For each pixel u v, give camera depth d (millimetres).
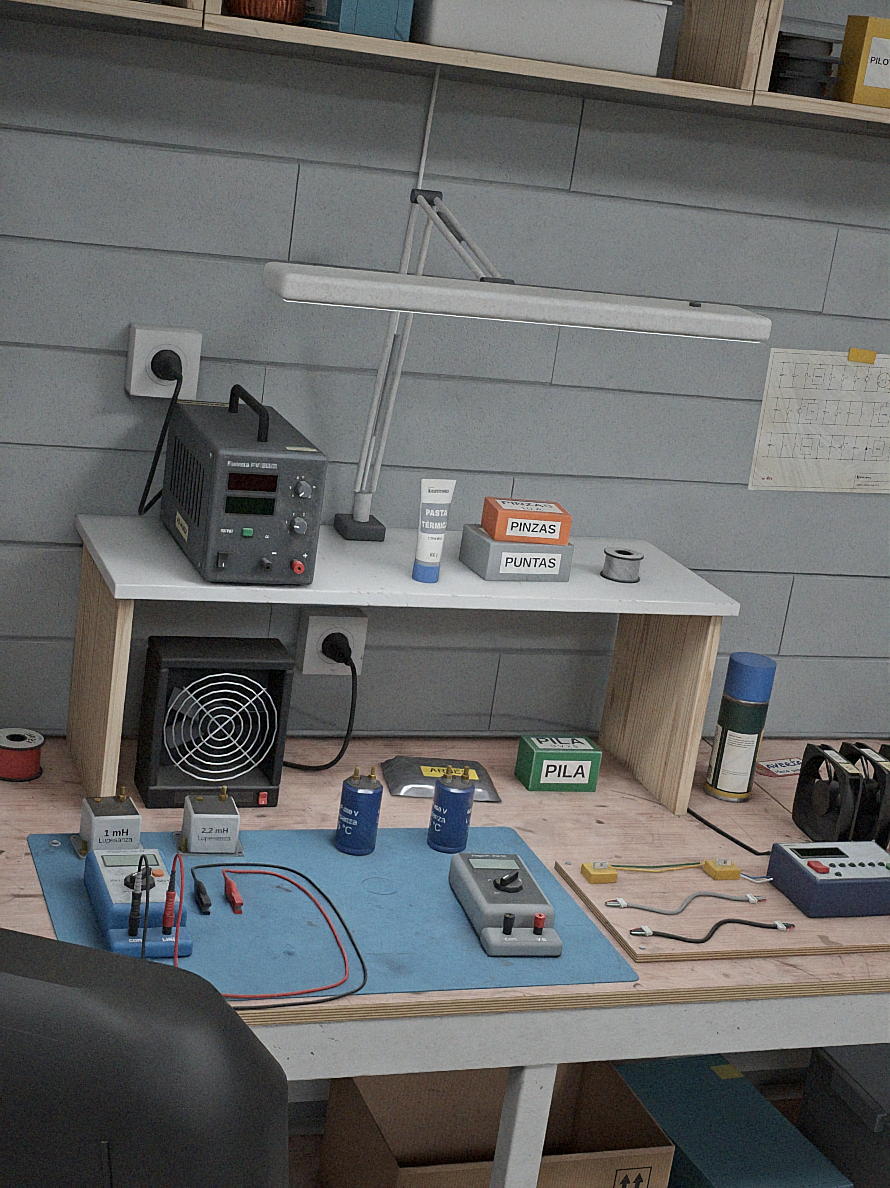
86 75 2260
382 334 2485
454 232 2197
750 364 2683
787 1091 3099
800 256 2655
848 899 2262
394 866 2255
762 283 2648
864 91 2442
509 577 2392
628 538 2704
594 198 2527
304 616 2551
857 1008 2159
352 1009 1928
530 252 2518
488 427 2578
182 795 2328
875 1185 2651
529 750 2549
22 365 2342
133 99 2287
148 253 2352
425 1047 1977
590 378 2606
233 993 1912
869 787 2521
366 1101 2573
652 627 2616
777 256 2643
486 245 2495
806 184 2623
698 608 2425
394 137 2408
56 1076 770
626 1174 2405
